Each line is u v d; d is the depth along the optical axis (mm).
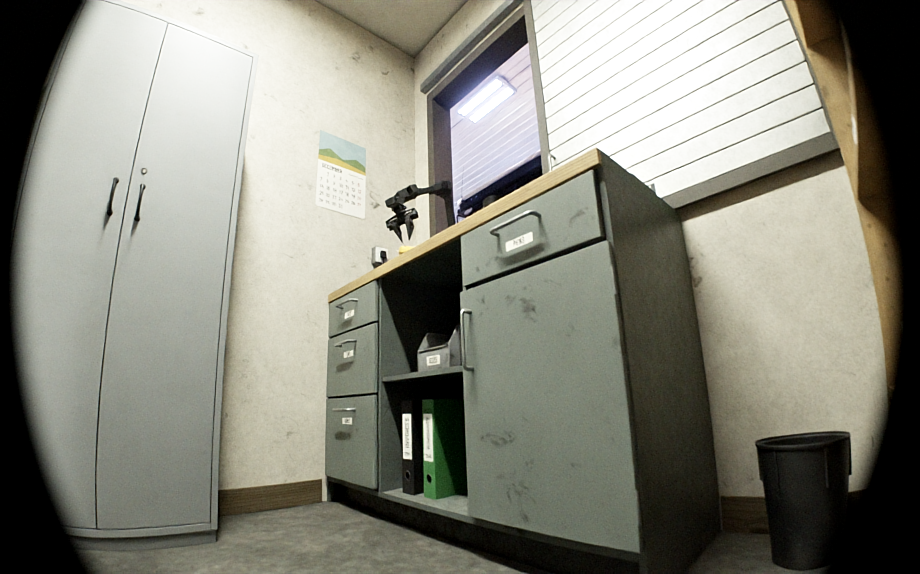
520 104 8196
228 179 1543
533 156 5891
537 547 1057
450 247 1473
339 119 2445
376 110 2663
